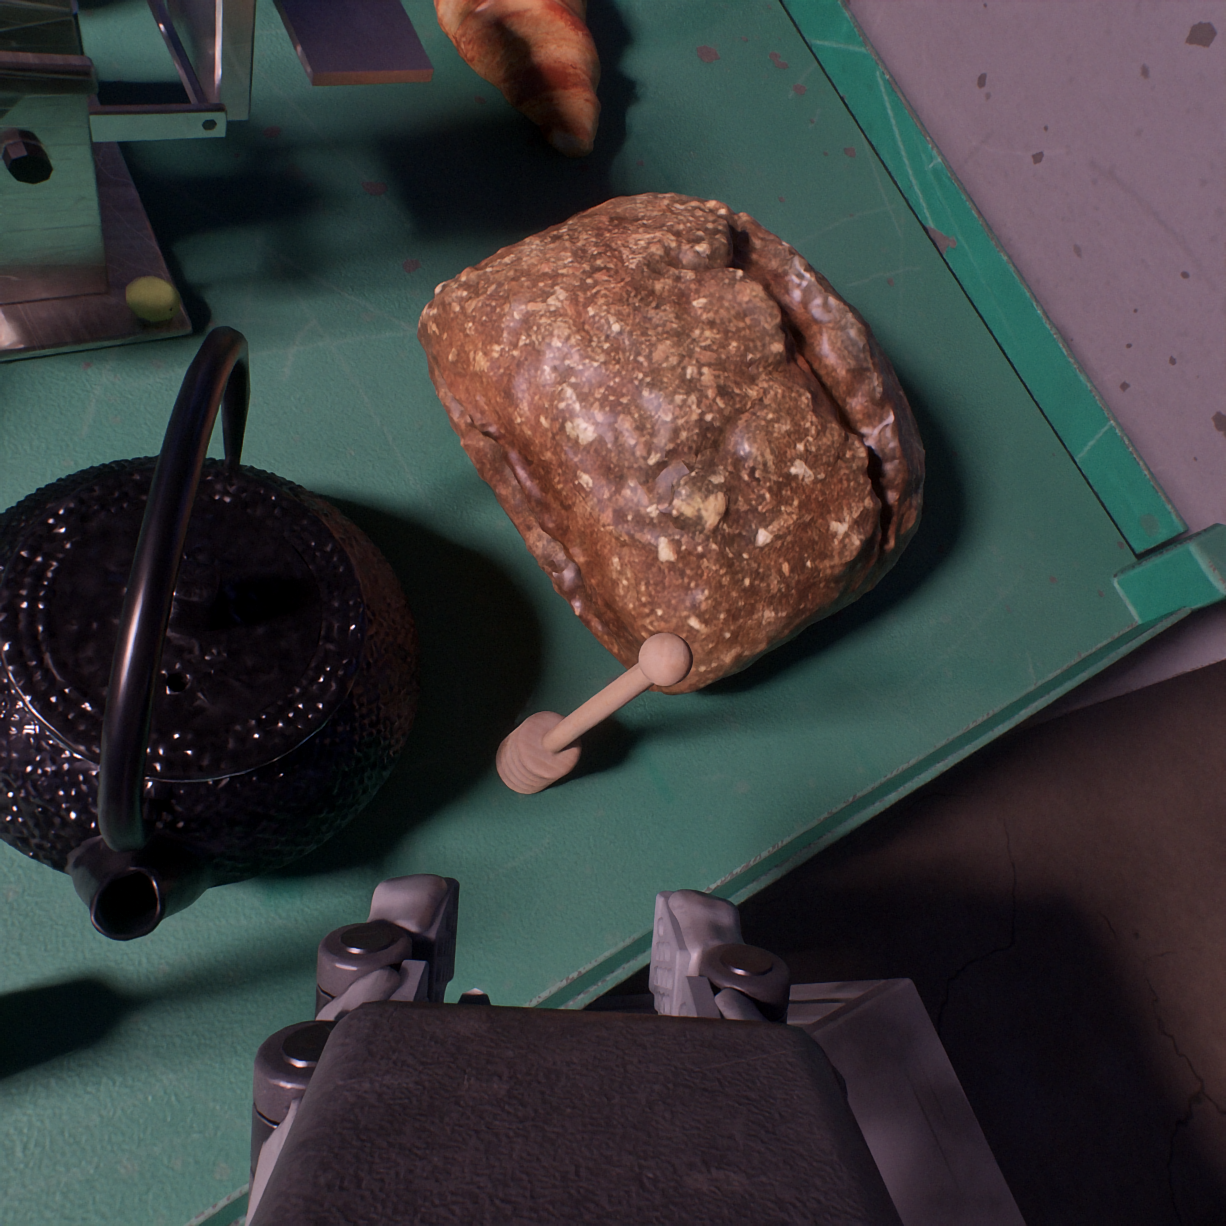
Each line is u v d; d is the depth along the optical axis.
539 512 0.311
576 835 0.313
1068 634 0.424
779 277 0.318
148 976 0.258
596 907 0.307
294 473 0.321
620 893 0.311
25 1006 0.247
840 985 0.460
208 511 0.240
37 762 0.220
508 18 0.389
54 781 0.220
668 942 0.154
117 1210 0.240
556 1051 0.059
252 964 0.267
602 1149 0.051
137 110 0.269
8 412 0.295
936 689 0.387
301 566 0.243
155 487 0.177
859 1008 0.410
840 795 0.354
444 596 0.325
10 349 0.297
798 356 0.304
